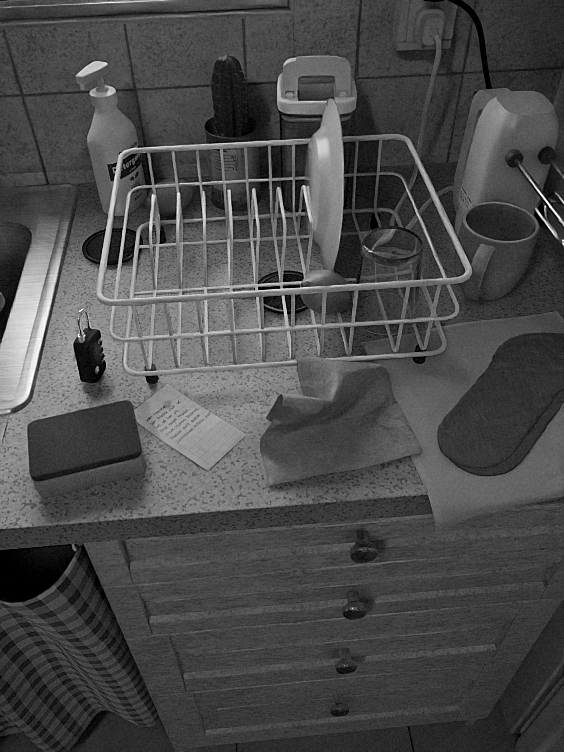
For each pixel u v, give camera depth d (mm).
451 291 694
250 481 623
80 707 1167
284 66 832
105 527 603
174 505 606
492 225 801
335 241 714
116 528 606
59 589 711
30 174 991
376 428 657
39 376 722
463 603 843
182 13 860
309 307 726
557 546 756
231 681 965
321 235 742
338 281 718
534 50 924
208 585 751
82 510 603
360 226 914
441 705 1151
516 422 660
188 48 883
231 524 618
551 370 709
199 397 697
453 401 686
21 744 1275
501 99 745
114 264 858
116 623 878
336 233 706
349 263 856
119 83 908
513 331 757
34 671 996
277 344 752
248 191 866
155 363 734
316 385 659
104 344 756
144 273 847
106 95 835
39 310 794
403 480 621
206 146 820
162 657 882
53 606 722
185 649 870
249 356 739
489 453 632
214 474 629
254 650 899
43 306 798
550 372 707
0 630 881
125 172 899
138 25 858
